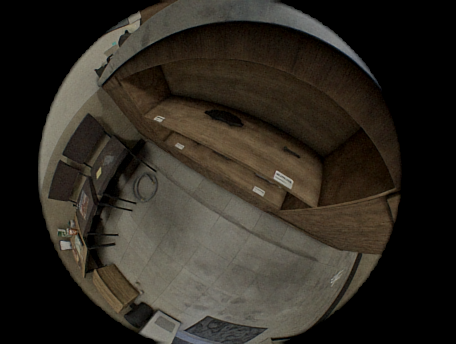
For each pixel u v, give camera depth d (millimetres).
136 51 62
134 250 655
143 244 692
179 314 362
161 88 402
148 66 120
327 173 242
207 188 897
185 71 303
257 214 799
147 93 355
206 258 671
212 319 350
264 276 572
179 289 526
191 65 267
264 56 59
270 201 495
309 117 228
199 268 632
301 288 432
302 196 248
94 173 486
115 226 733
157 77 335
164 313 337
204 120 365
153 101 417
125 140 854
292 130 313
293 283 486
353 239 173
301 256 602
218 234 750
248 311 395
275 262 619
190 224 784
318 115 200
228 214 810
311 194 247
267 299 447
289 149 295
